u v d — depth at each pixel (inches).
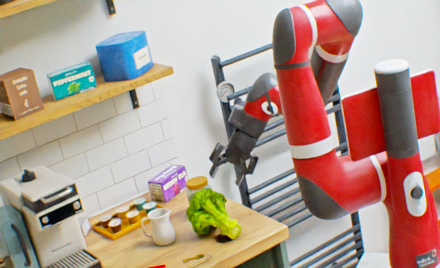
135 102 101.61
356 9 69.28
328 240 121.17
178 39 104.11
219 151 85.47
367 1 121.34
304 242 123.42
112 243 92.59
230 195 113.66
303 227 122.69
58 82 90.73
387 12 124.15
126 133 102.08
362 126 68.83
